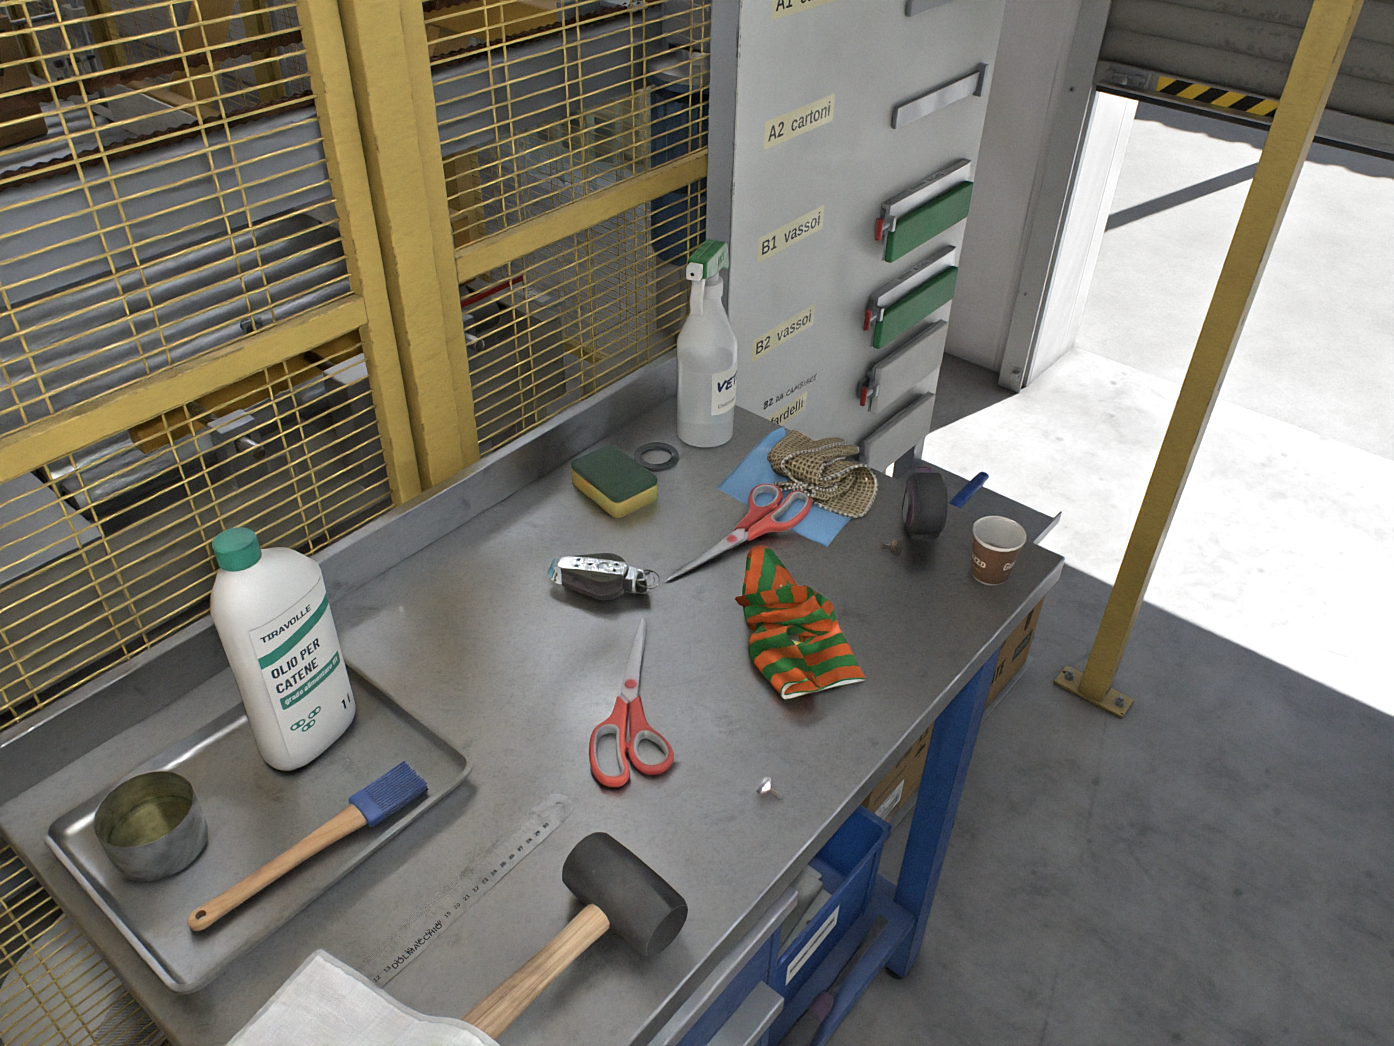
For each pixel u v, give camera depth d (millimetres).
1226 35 2420
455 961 851
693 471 1359
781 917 1001
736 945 967
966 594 1194
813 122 1412
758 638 1081
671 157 1695
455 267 1217
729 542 1238
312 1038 798
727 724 1043
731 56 1251
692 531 1268
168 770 984
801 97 1370
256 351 1065
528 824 949
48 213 1109
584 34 1571
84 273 1161
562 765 1001
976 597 1190
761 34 1258
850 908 1575
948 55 1611
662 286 2015
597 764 988
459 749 987
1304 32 1465
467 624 1141
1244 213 1621
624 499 1269
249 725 1027
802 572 1216
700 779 992
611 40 1606
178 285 1939
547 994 832
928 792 1488
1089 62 2619
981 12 1634
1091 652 2195
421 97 1091
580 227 1345
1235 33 2407
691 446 1402
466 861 920
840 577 1211
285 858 903
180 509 1470
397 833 933
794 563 1228
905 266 1790
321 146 1314
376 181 1087
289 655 912
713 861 925
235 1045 793
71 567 1383
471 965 848
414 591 1178
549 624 1143
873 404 1861
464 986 835
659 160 1715
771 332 1548
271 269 1989
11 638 1360
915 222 1685
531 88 1527
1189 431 1838
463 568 1209
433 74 1413
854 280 1675
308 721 963
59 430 947
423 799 966
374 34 1007
